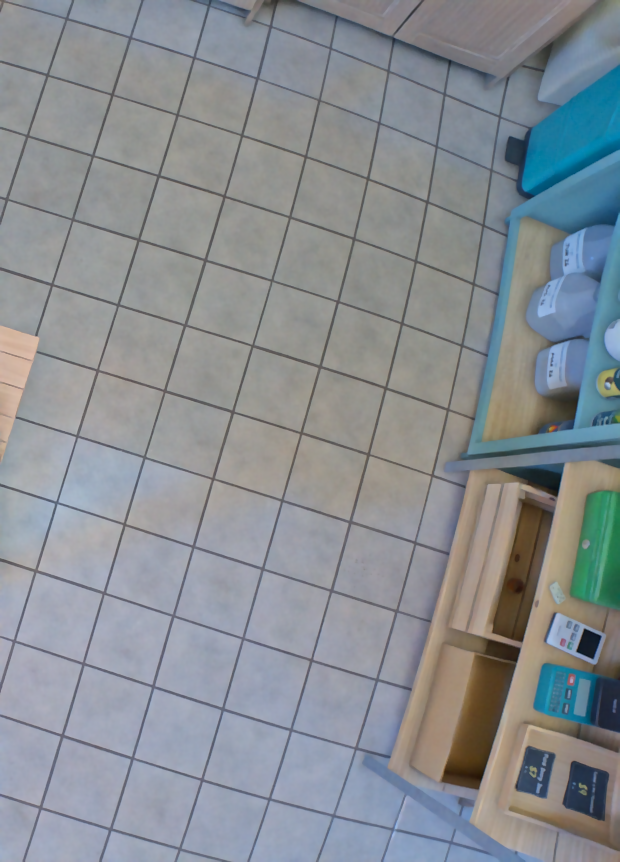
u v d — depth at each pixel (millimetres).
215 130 2079
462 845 1926
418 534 1993
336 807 1935
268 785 1939
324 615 1976
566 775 1429
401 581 1982
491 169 2080
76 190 2063
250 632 1970
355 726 1952
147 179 2066
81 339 2030
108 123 2078
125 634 1968
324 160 2074
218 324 2035
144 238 2053
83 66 2092
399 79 2099
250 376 2024
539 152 1988
